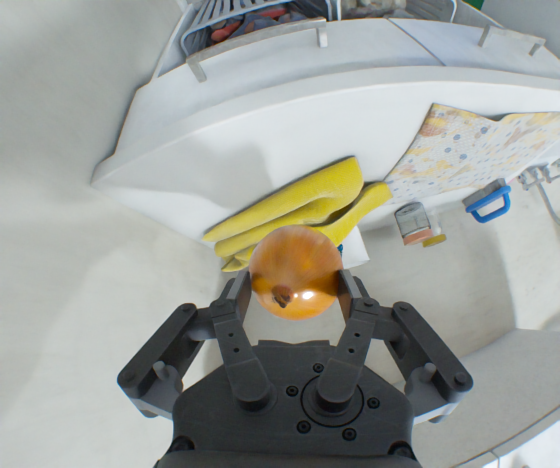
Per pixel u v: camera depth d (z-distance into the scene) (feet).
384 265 1.725
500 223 1.487
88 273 0.560
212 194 0.862
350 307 0.361
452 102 0.478
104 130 0.705
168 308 0.942
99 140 0.677
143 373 0.205
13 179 0.320
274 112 0.518
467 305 1.400
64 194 0.507
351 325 0.264
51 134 0.447
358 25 0.641
